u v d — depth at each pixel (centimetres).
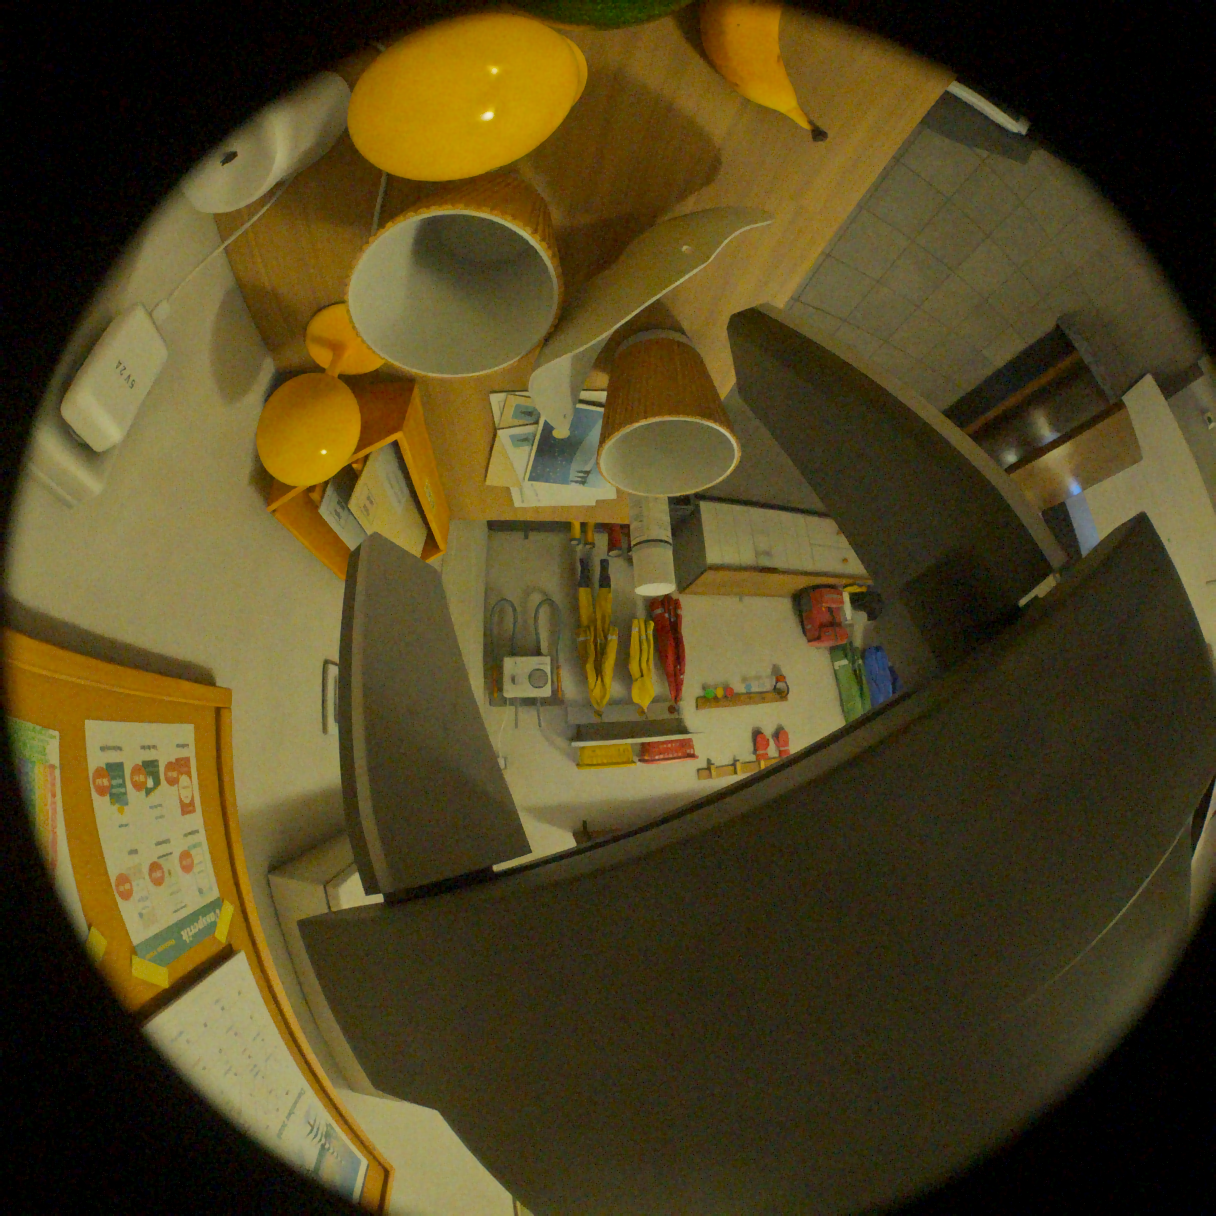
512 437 38.3
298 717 31.7
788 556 221.1
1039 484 107.1
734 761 229.7
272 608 27.7
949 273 67.5
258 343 17.7
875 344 106.5
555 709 212.0
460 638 153.1
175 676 14.5
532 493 49.6
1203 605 47.3
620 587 235.6
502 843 5.9
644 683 213.3
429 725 5.8
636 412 23.8
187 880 10.6
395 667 5.7
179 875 10.0
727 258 20.1
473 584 161.5
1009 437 119.6
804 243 18.0
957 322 85.6
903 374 118.2
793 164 11.9
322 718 37.0
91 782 5.2
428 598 7.5
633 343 26.9
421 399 31.1
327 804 35.0
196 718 15.6
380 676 5.3
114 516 8.2
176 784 12.3
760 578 220.2
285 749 28.4
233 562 21.3
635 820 208.8
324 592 38.6
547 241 11.4
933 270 68.9
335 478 27.6
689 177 13.9
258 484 23.5
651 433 33.1
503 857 5.7
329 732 37.1
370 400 27.0
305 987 18.2
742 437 168.2
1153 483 70.1
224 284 10.5
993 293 67.1
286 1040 11.4
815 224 16.2
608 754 195.1
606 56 5.2
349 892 24.0
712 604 247.8
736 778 227.7
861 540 5.5
